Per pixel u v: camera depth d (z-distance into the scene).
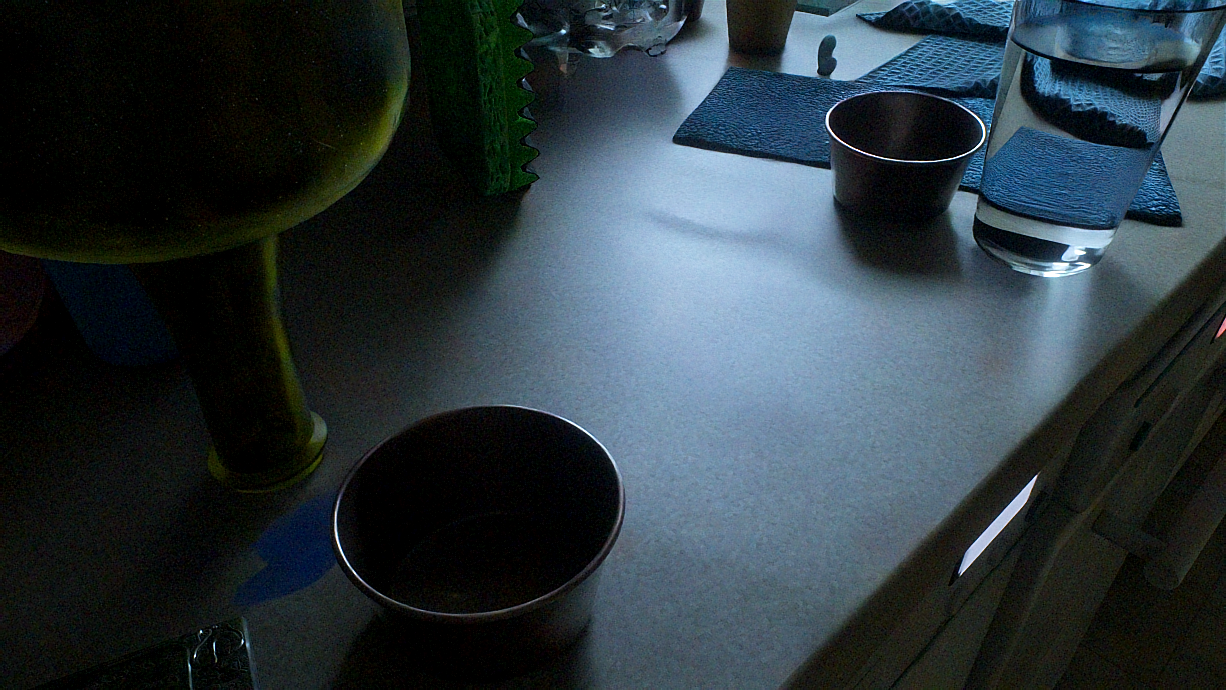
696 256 0.425
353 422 0.326
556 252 0.427
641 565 0.273
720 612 0.259
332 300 0.392
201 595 0.263
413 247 0.430
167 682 0.203
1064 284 0.407
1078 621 0.935
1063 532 0.569
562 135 0.543
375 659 0.245
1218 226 0.453
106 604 0.260
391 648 0.248
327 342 0.366
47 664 0.244
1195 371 0.621
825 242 0.437
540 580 0.267
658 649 0.249
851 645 0.262
